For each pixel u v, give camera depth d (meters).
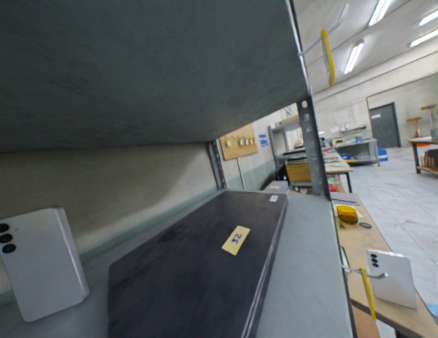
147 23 0.074
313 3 1.033
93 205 0.276
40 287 0.149
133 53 0.090
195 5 0.071
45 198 0.231
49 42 0.072
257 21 0.088
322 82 3.185
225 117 0.280
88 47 0.079
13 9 0.057
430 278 0.783
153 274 0.150
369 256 0.312
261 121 1.186
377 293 0.316
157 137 0.313
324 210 0.234
